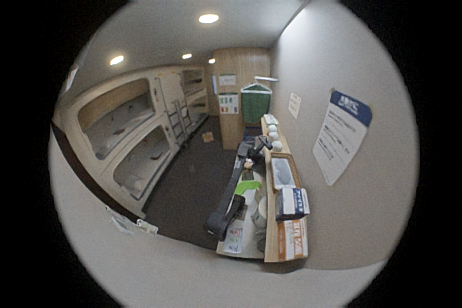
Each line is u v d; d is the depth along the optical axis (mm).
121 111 1370
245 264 446
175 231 1315
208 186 2001
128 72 752
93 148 783
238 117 2184
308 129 465
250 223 750
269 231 366
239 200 696
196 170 2313
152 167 1957
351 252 73
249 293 94
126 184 1492
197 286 97
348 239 109
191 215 1558
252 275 228
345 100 179
